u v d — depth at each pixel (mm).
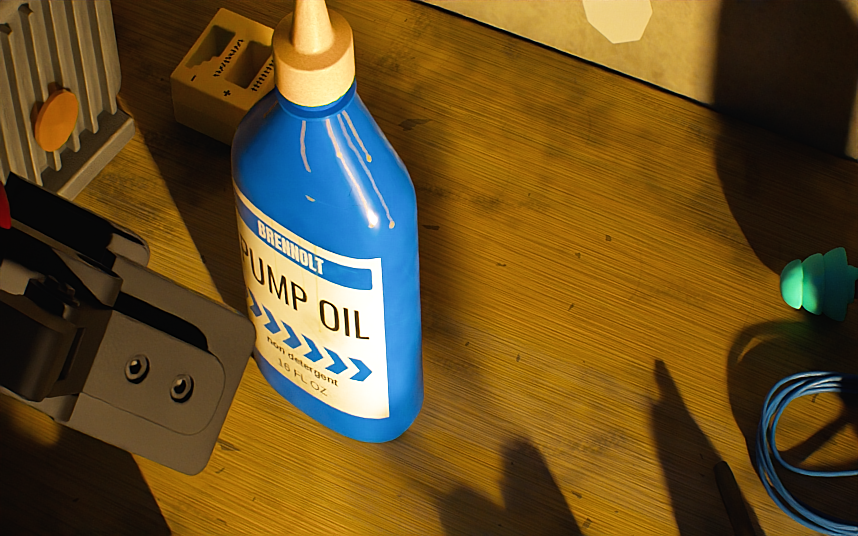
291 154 866
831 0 1006
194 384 433
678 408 972
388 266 884
